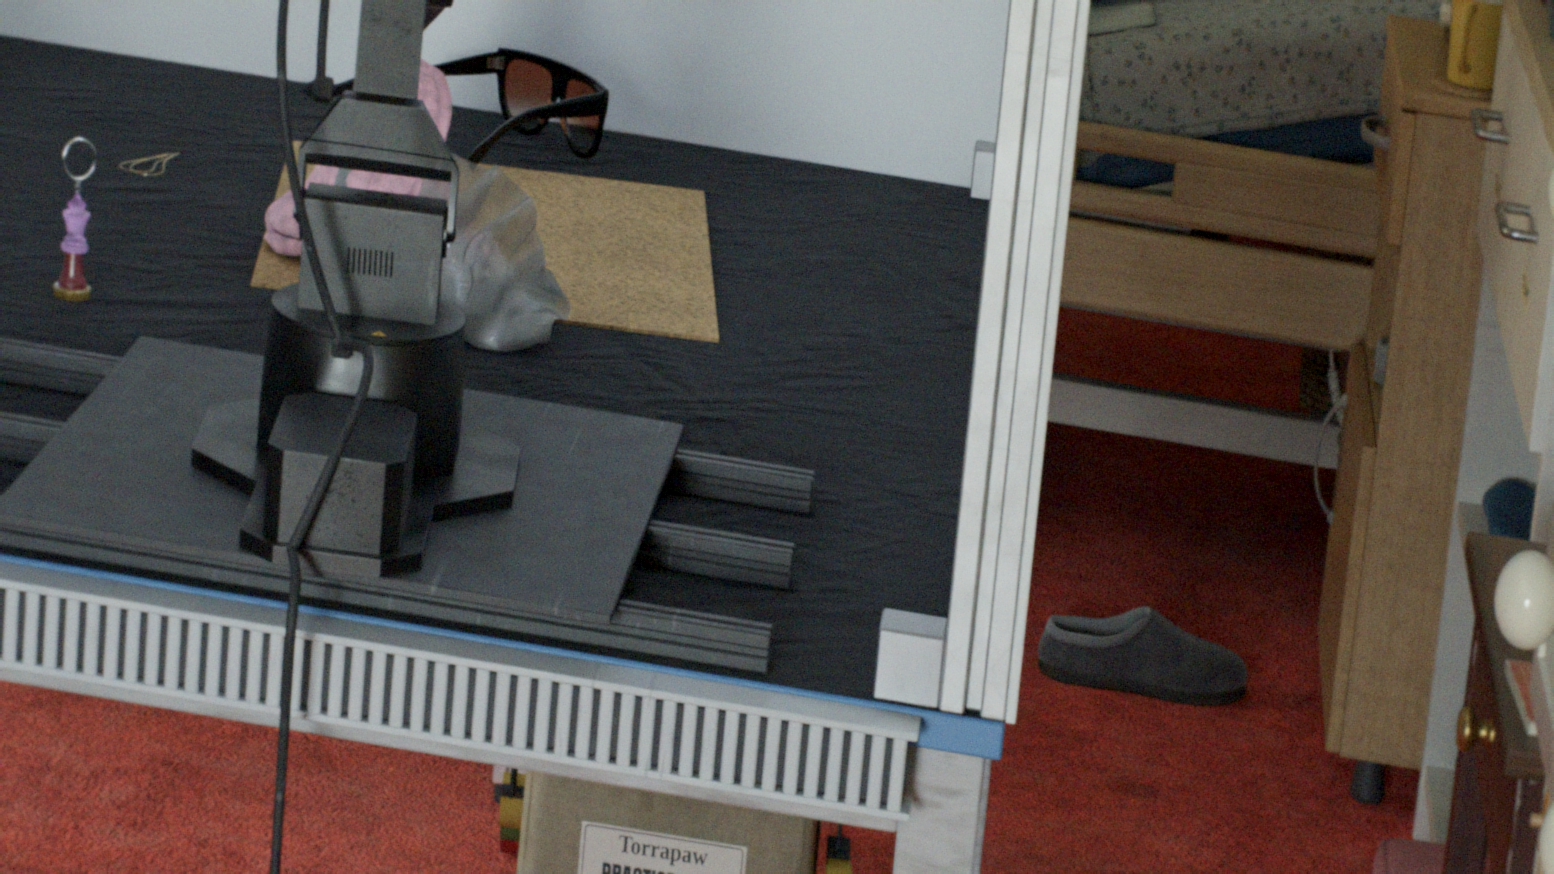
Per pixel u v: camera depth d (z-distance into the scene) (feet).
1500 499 15.611
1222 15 18.262
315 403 8.263
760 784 7.984
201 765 15.430
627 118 12.088
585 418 9.116
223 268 10.216
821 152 12.053
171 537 8.041
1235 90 18.015
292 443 8.008
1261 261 17.963
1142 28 18.253
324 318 8.439
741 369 9.994
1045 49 7.769
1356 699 16.505
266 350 8.491
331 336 8.358
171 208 10.671
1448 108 16.009
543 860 13.763
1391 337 16.215
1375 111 17.950
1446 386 16.228
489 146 11.396
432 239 8.462
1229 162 17.897
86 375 9.121
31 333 9.504
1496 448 16.020
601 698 7.960
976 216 11.724
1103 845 15.878
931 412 9.870
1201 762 16.845
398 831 15.104
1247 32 17.999
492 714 7.995
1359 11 17.947
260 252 10.355
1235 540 19.649
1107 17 18.551
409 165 8.466
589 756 8.002
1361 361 17.488
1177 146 17.909
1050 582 18.713
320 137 8.462
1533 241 13.528
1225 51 17.997
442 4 10.091
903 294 10.834
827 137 12.043
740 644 8.057
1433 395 16.241
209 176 11.020
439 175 8.478
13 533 8.155
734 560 8.549
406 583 7.993
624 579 8.174
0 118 11.303
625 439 9.012
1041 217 7.800
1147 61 18.043
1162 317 18.061
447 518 8.359
